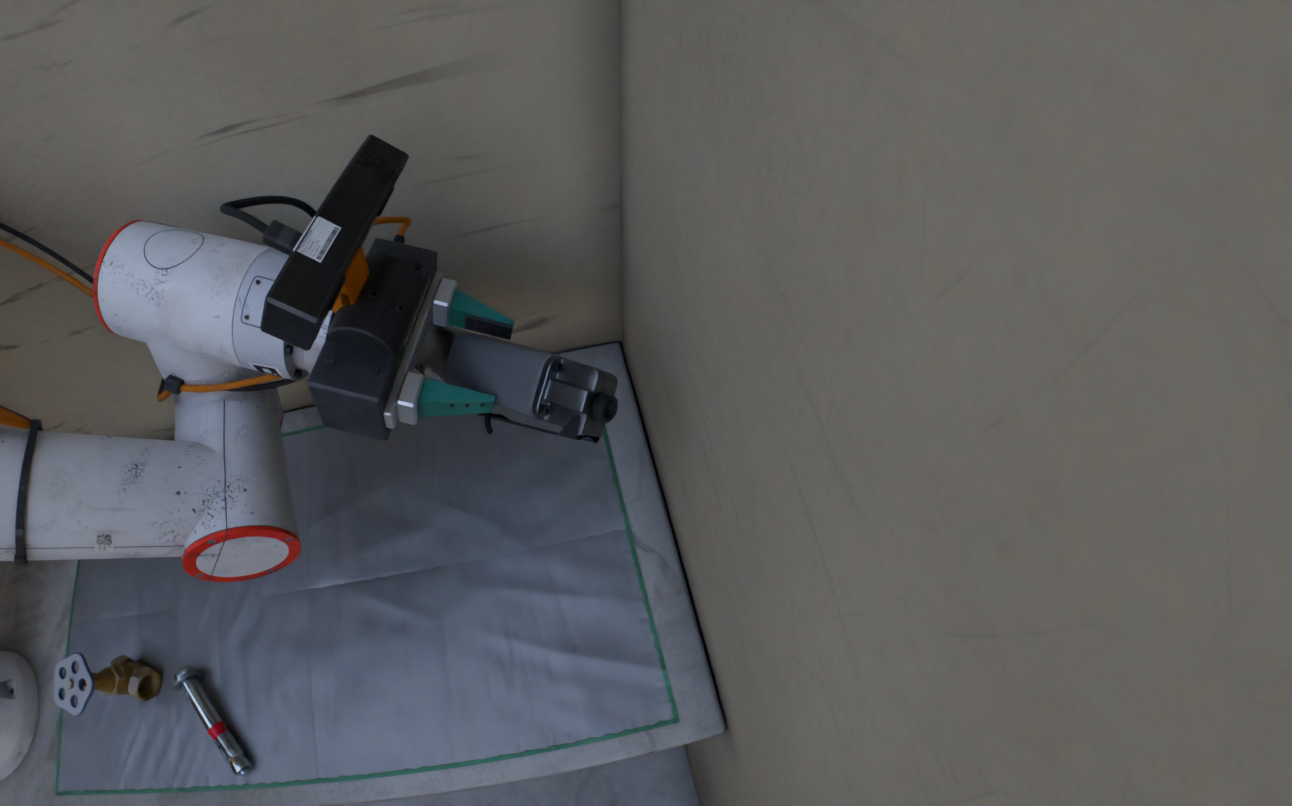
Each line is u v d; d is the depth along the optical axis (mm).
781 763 288
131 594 464
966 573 109
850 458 156
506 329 349
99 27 211
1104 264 63
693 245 271
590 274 528
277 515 307
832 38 113
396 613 476
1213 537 52
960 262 94
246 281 267
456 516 525
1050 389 79
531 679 453
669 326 368
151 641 443
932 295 105
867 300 131
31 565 468
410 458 554
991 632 101
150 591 468
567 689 449
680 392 376
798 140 144
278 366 287
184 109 273
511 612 481
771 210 173
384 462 551
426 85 319
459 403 312
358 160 250
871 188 117
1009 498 93
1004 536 95
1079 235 66
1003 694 98
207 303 261
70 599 455
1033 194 73
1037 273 76
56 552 216
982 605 104
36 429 213
